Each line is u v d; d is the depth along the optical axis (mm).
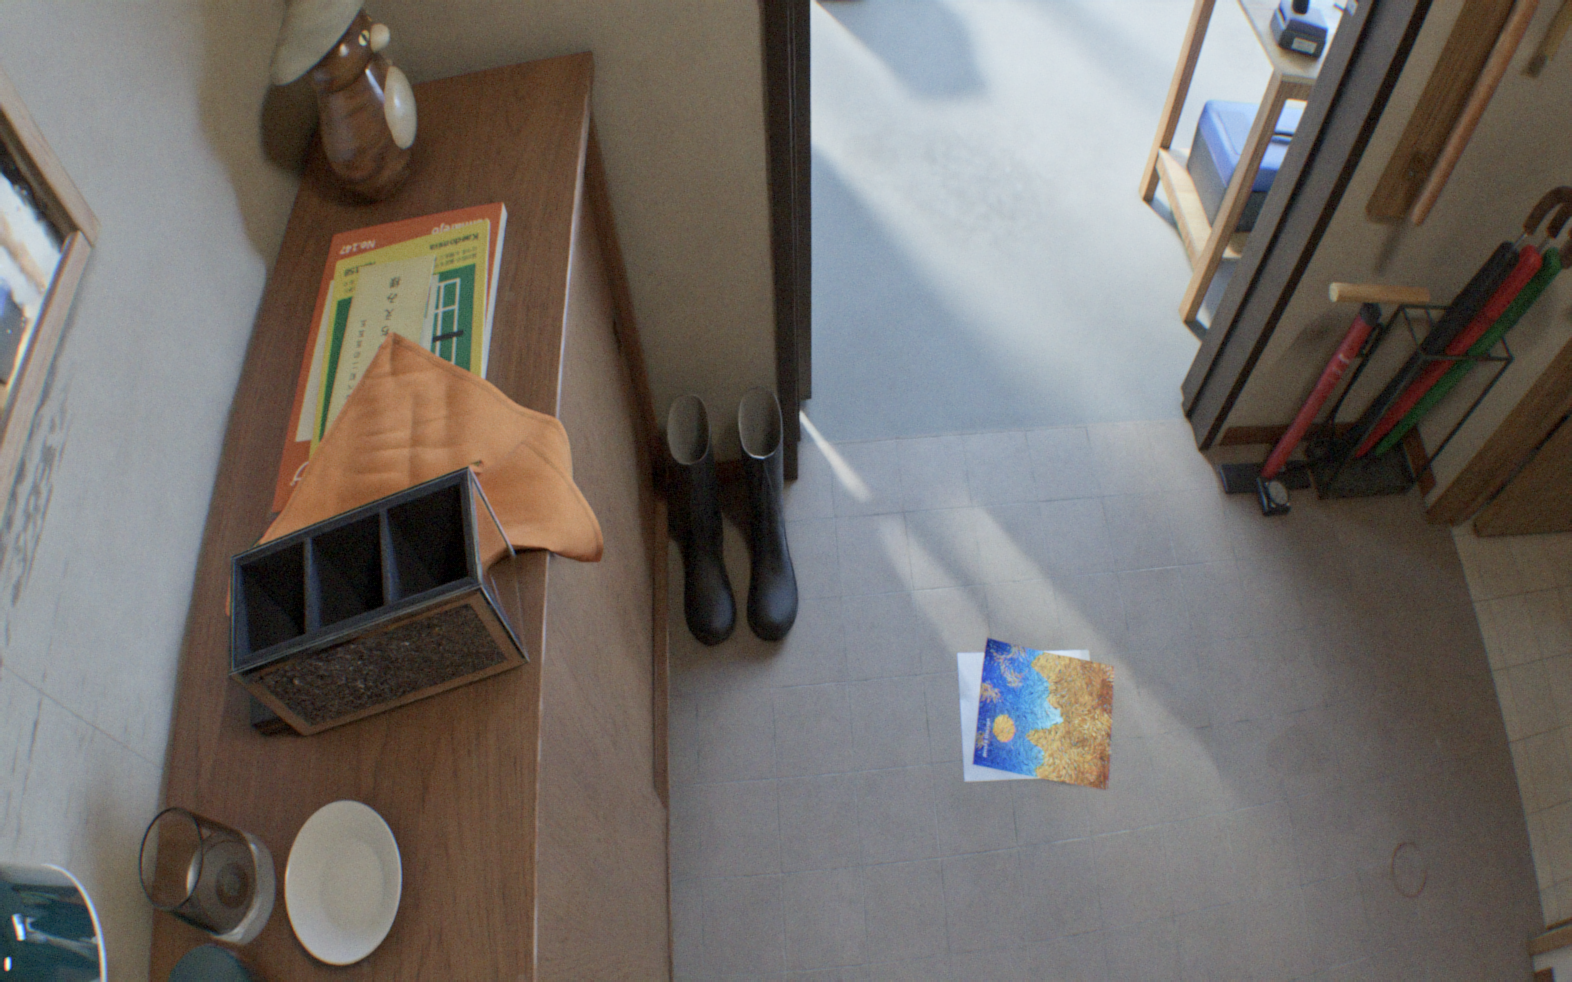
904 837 1579
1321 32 1373
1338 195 1252
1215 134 1812
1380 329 1418
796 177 1339
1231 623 1706
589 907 883
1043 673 1685
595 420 1185
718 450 1795
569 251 894
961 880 1543
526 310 865
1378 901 1458
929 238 2124
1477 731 1569
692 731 1672
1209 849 1532
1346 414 1791
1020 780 1608
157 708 693
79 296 593
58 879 409
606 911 962
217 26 779
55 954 371
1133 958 1466
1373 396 1735
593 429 1169
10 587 510
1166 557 1770
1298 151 1314
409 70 1039
